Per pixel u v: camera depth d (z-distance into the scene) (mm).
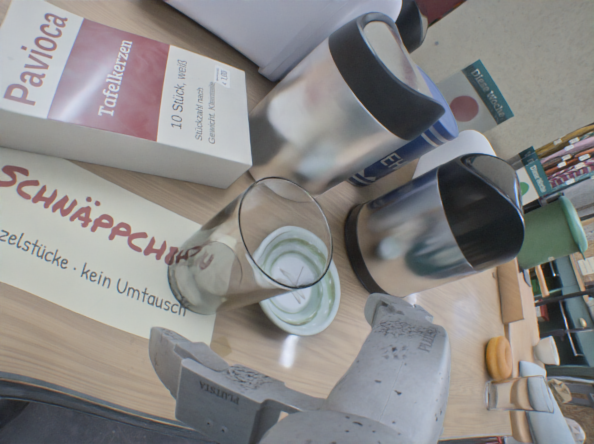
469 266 285
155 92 224
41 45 171
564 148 1850
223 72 278
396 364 95
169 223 246
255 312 267
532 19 479
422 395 83
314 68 236
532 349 792
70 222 194
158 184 251
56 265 179
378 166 386
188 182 270
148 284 218
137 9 297
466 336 505
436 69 628
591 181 1620
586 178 1647
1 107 145
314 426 64
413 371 91
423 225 297
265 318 271
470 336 516
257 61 362
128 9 288
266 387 108
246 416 98
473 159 294
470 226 264
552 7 461
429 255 299
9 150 177
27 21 171
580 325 2366
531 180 640
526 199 697
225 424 100
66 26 188
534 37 503
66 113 172
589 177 1633
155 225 238
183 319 226
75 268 187
